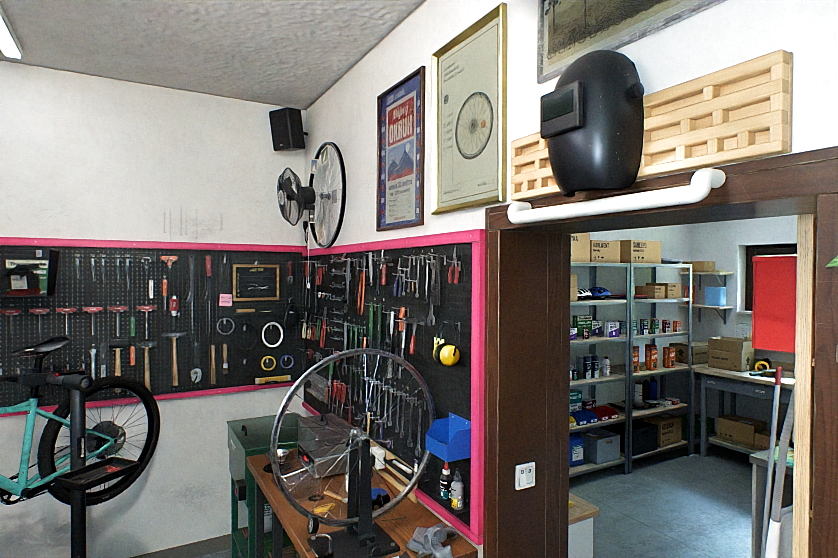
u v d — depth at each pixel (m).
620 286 5.256
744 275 5.452
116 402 3.032
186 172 3.233
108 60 2.766
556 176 1.265
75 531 2.348
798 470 1.228
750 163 1.005
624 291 5.288
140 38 2.498
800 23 0.942
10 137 2.797
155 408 3.077
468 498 1.835
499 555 1.711
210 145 3.300
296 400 3.603
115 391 2.979
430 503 2.045
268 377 3.449
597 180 1.180
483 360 1.766
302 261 3.587
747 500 4.153
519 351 1.741
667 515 3.889
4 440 2.803
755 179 0.995
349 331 2.838
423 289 2.117
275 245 3.479
